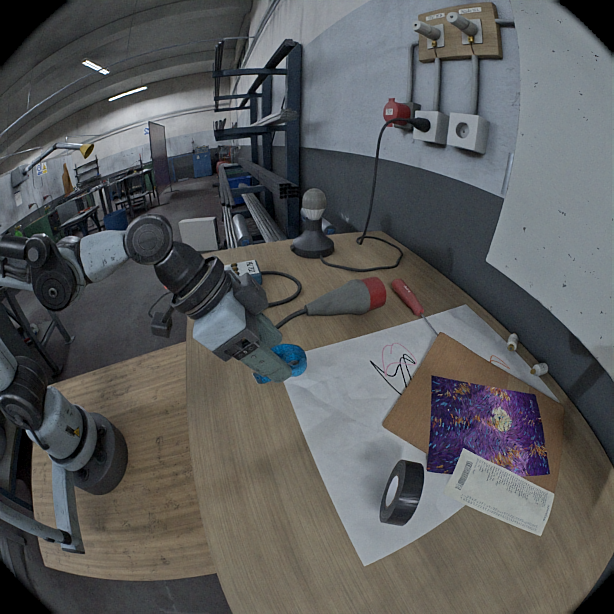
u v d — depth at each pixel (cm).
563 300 18.5
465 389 31.1
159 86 480.1
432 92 41.0
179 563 19.0
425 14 23.8
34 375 17.5
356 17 44.9
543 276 20.8
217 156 530.9
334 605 11.4
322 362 36.0
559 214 16.5
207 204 396.8
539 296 21.9
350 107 75.6
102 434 29.2
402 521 15.5
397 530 17.8
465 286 53.8
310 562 15.5
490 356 36.5
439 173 51.3
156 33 177.9
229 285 24.0
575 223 14.8
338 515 19.7
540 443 22.0
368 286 41.5
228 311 21.9
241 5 150.0
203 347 37.4
